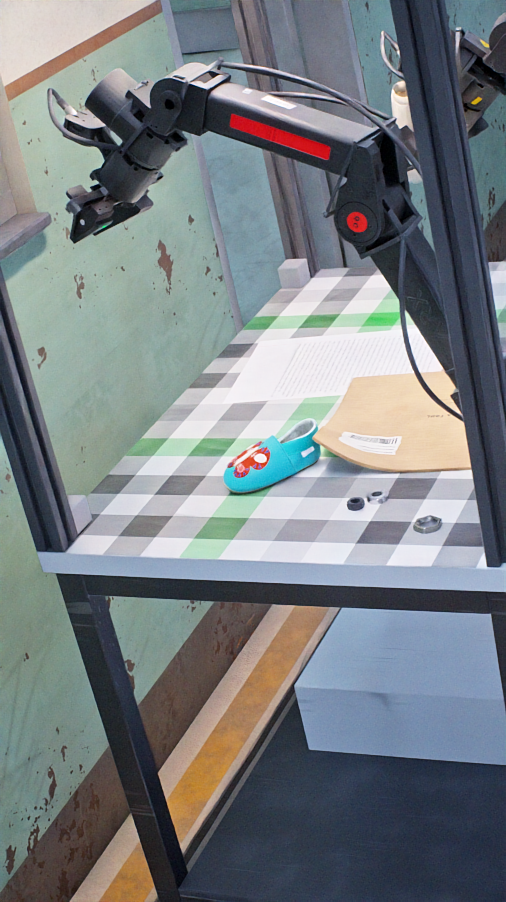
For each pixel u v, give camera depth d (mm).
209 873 2186
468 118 2063
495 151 4635
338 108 3703
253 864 2185
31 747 2439
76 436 2556
